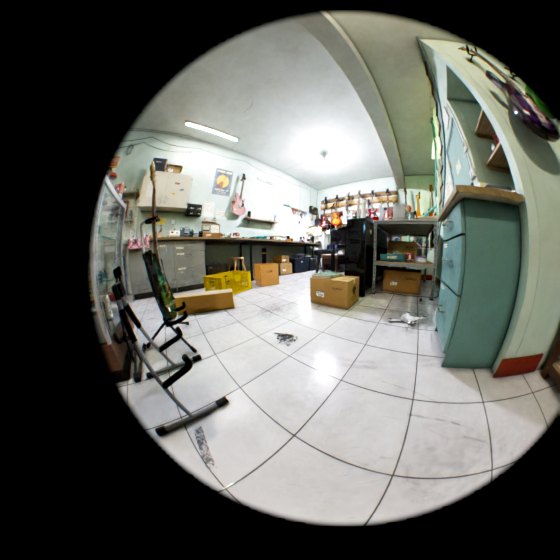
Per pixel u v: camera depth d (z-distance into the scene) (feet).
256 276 7.073
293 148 7.860
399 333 2.903
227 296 3.584
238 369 1.517
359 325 3.345
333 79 2.762
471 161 2.123
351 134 6.770
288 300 4.954
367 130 6.318
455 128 2.245
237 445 0.433
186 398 0.604
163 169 2.378
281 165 9.871
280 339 2.526
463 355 1.530
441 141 3.846
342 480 0.326
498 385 0.893
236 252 8.412
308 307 4.414
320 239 15.071
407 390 1.393
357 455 0.600
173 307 1.557
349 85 3.126
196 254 4.803
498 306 1.288
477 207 1.341
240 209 7.882
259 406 1.027
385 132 5.151
